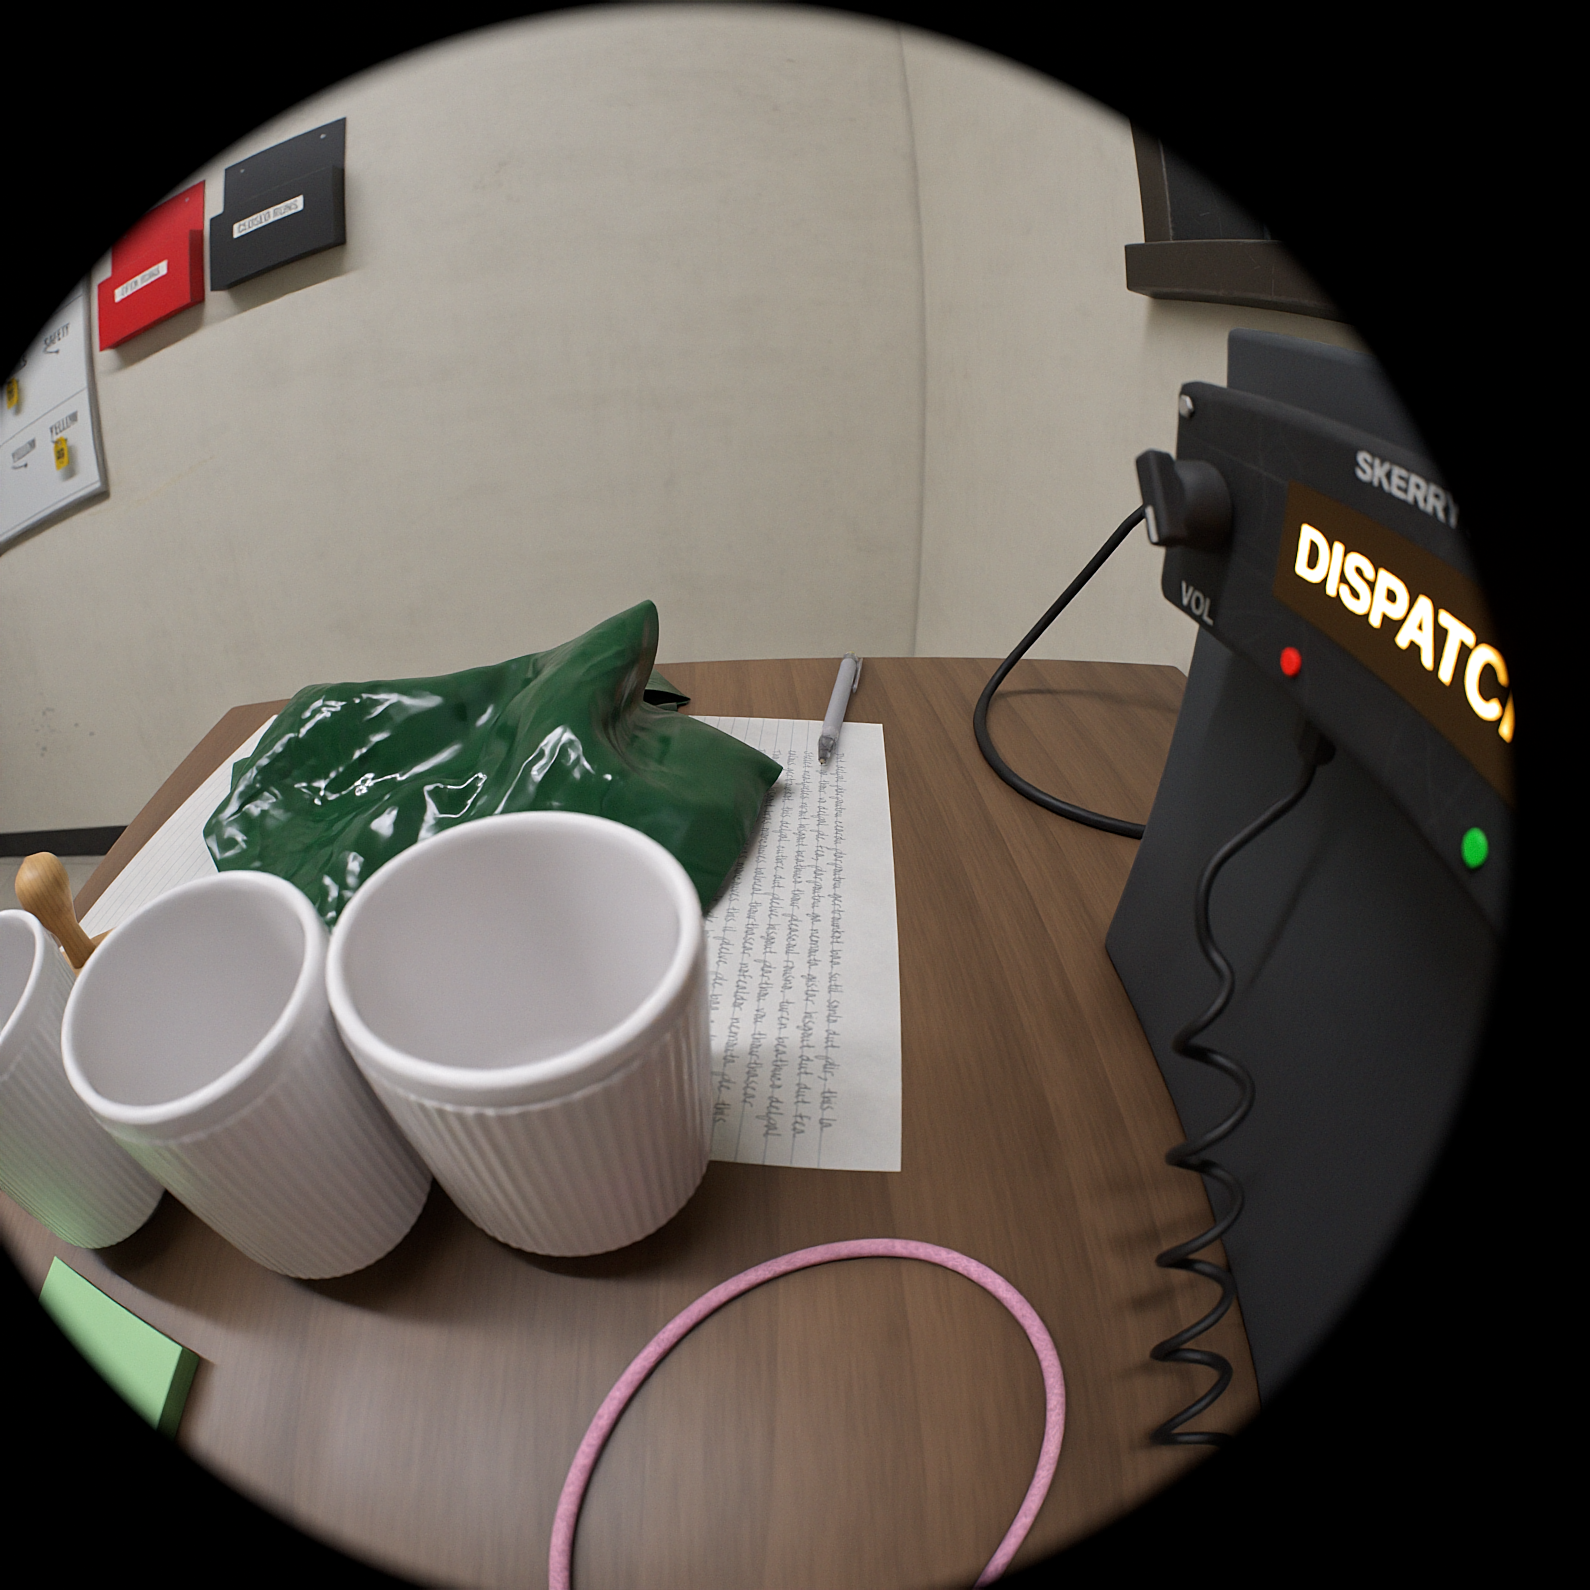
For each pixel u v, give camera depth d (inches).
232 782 15.90
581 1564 4.06
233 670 52.29
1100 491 22.70
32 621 47.07
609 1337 6.46
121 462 40.21
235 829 13.29
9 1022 4.71
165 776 58.18
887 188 32.54
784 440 43.80
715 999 10.45
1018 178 20.38
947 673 18.65
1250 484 4.34
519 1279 7.03
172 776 16.77
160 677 52.11
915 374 40.64
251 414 40.13
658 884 6.71
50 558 43.78
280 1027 5.05
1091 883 11.86
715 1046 9.77
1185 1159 5.33
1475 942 3.04
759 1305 6.74
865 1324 6.42
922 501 45.94
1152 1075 8.53
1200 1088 7.33
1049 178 18.06
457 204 32.80
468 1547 4.09
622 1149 5.63
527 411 42.32
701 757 13.39
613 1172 5.76
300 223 30.30
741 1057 9.60
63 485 39.54
